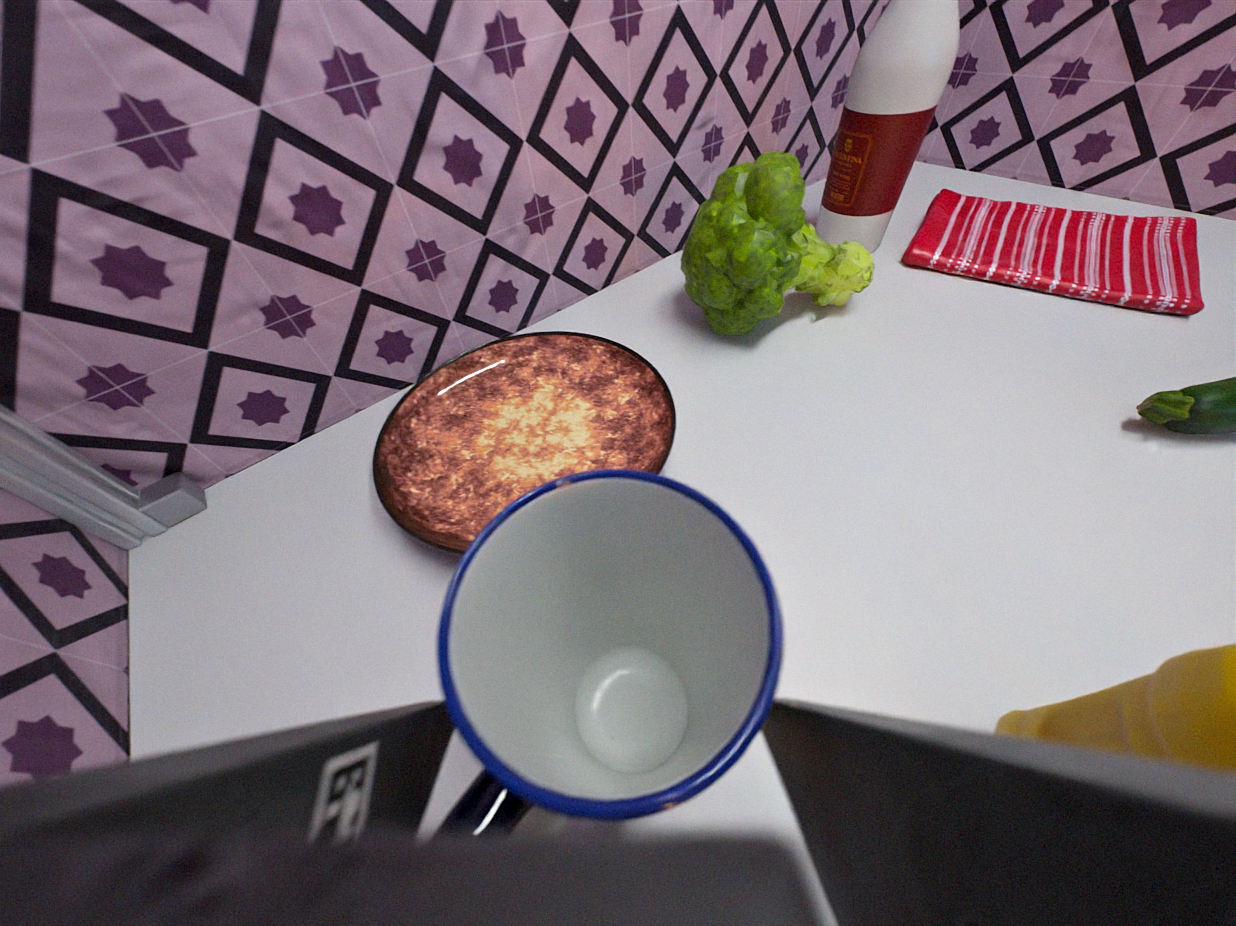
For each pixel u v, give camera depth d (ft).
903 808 0.206
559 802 0.292
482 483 1.093
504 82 1.108
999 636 0.783
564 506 0.489
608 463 1.090
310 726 0.243
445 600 0.393
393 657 0.874
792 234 1.111
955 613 0.815
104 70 0.748
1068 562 0.852
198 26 0.780
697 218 1.248
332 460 1.250
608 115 1.317
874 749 0.227
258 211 0.968
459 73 1.043
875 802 0.227
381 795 0.258
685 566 0.527
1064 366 1.179
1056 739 0.502
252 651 0.914
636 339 1.462
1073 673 0.735
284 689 0.857
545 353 1.352
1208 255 1.421
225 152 0.887
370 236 1.125
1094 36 1.561
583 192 1.412
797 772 0.316
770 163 1.076
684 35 1.317
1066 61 1.638
